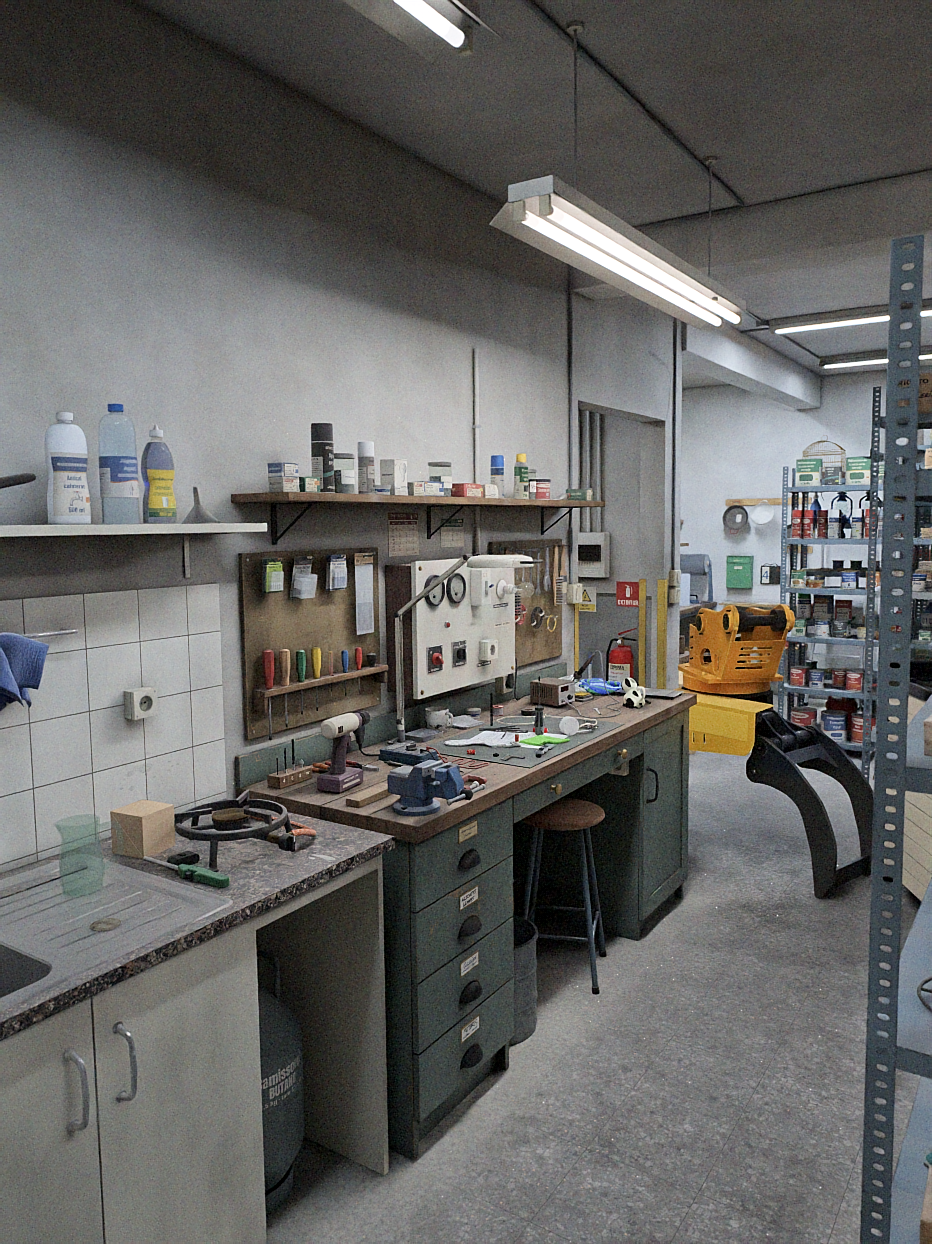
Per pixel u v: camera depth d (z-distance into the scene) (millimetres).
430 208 3233
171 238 2324
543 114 2844
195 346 2401
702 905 3897
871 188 3435
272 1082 2125
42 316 2044
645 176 3366
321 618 2827
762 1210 2173
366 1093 2314
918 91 2719
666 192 3533
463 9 1734
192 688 2430
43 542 2069
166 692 2360
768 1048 2839
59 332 2080
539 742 3019
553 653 4116
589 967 3367
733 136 3024
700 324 3485
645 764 3507
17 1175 1456
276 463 2448
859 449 7966
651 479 5237
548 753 2908
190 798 2440
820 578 6385
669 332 5154
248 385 2560
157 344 2302
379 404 3043
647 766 3522
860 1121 2490
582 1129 2470
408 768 2385
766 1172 2300
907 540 1217
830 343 6614
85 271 2128
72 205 2093
